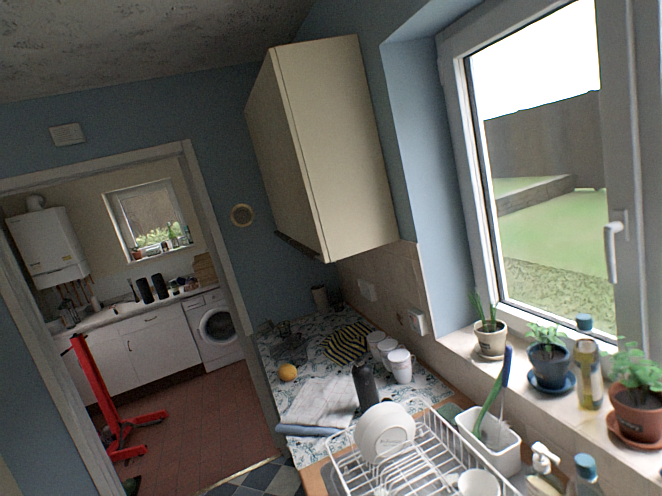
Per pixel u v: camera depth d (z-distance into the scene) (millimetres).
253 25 1546
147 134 1896
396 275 1511
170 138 1933
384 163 1326
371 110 1272
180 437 2929
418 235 1268
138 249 4121
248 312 2203
